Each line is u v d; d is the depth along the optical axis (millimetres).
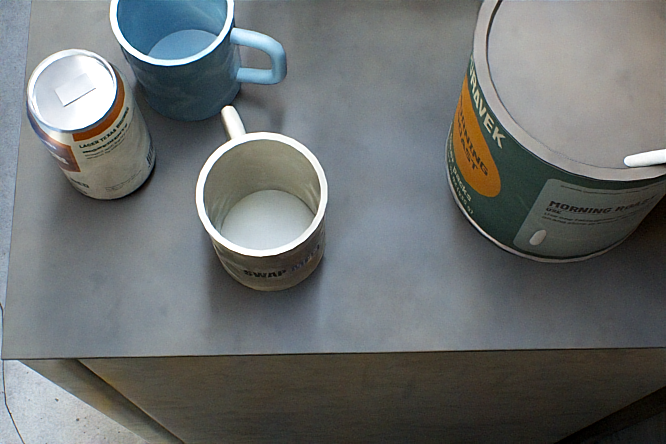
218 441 1219
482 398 927
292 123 747
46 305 703
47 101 621
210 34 763
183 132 744
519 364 764
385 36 770
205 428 1097
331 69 761
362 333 697
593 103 573
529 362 757
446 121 748
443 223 723
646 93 576
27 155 738
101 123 619
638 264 714
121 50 765
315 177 646
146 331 697
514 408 994
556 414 1043
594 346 695
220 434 1152
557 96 575
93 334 696
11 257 713
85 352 692
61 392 1581
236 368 757
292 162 665
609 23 590
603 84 577
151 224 721
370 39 769
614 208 608
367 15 775
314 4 778
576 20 590
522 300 705
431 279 710
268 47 677
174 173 734
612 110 572
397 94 754
